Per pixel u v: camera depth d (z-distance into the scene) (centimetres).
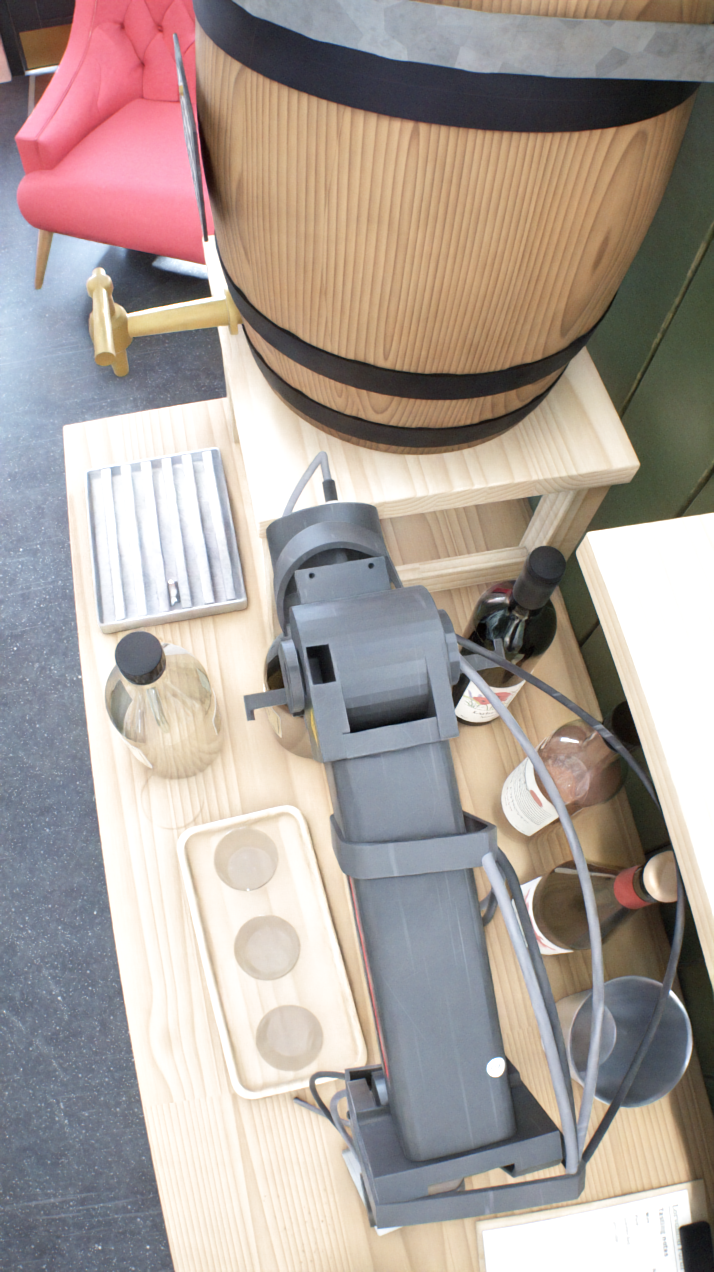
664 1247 66.2
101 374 218.5
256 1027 74.5
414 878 33.9
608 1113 34.5
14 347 222.5
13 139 264.2
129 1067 152.0
